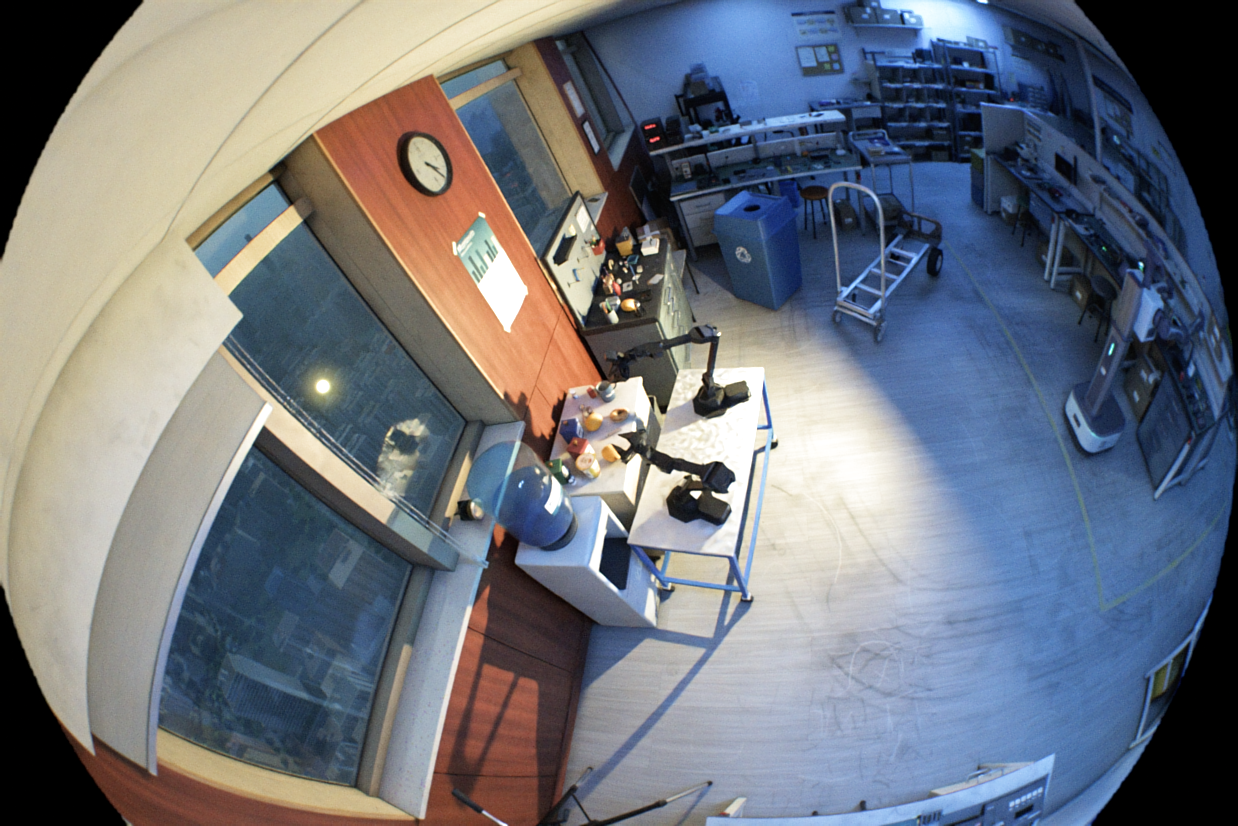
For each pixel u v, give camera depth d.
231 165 0.587
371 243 1.397
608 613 2.170
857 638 1.862
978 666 1.455
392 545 1.566
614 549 2.044
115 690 0.329
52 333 0.211
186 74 0.148
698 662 2.113
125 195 0.226
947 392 2.455
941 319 2.813
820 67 4.003
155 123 0.169
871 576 2.027
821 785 1.456
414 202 1.528
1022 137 2.451
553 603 2.145
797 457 2.653
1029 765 0.622
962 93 3.502
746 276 3.480
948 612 1.711
